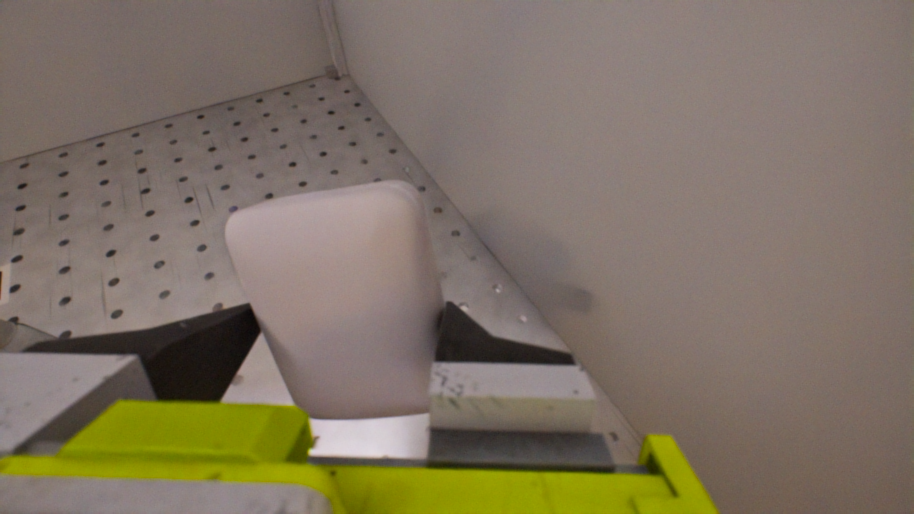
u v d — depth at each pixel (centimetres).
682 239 22.0
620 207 25.1
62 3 46.8
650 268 25.2
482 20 29.3
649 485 7.1
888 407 16.4
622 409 36.4
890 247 14.1
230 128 61.2
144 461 5.3
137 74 56.0
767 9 14.2
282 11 60.0
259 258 11.8
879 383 16.3
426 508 6.7
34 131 54.4
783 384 20.3
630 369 32.3
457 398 7.9
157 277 44.4
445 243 48.6
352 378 13.2
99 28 50.2
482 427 8.2
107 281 43.9
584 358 38.7
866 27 12.2
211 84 62.2
